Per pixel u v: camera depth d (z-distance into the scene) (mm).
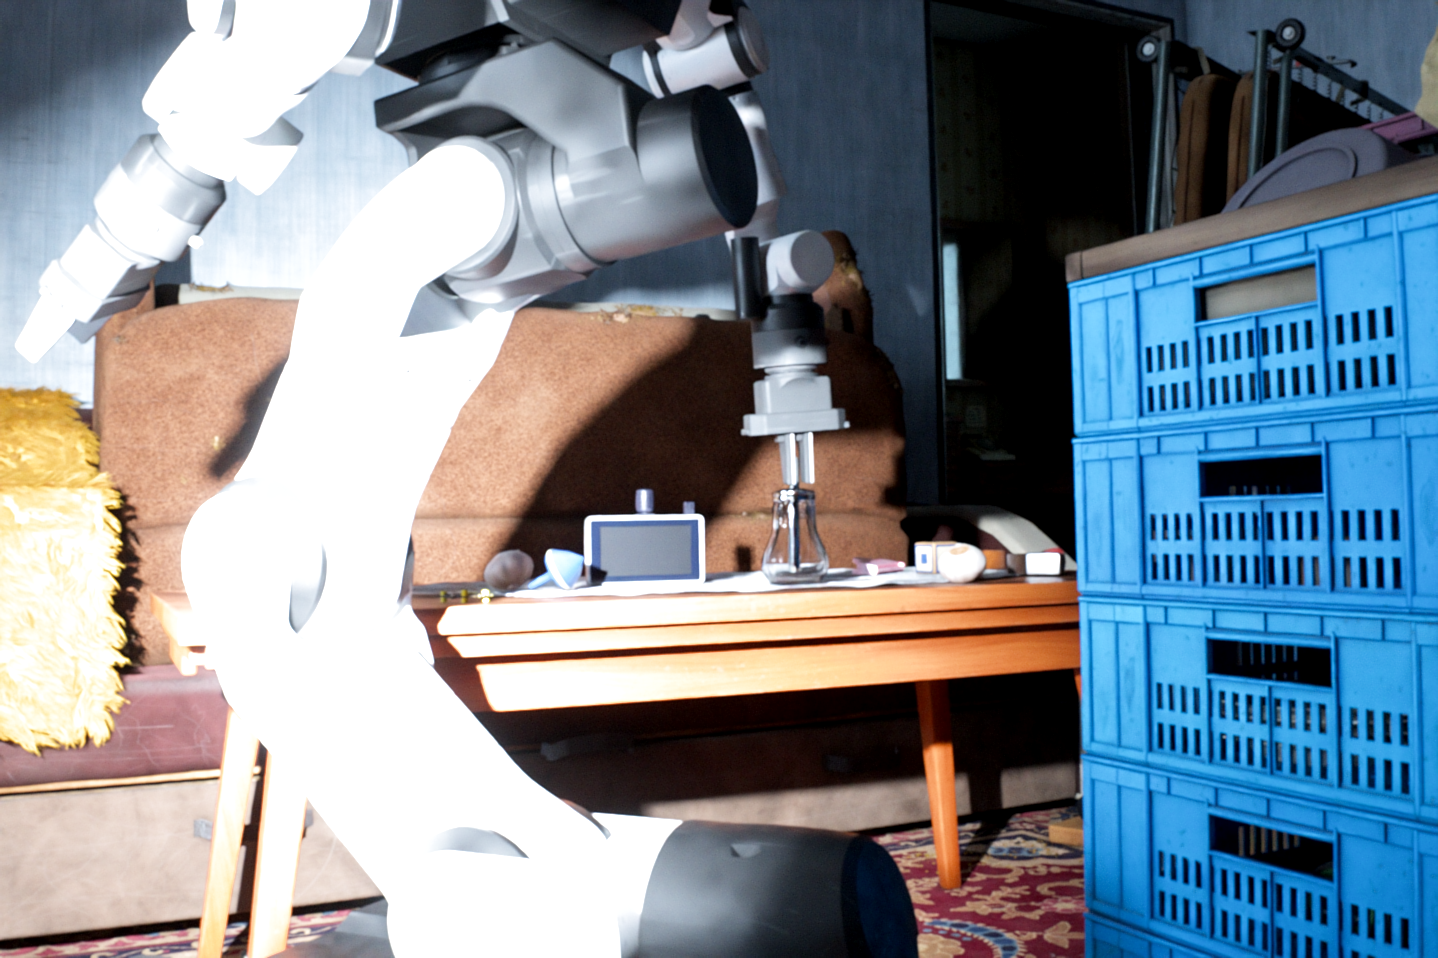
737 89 1643
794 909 971
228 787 1756
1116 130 5732
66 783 1901
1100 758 1118
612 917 998
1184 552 1041
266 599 1143
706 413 2503
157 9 2822
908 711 2564
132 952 1921
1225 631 1000
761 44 1622
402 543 1254
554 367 2407
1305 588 934
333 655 1167
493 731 2164
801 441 1704
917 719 2553
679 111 1052
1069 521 5962
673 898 1006
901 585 1702
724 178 1070
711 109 1071
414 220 1103
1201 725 1023
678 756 2323
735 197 1083
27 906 1852
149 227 1158
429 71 1150
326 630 1217
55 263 1168
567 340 2436
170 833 1945
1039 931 1974
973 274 5954
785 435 1688
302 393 1193
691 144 1039
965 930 1991
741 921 979
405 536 1256
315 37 942
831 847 1003
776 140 3502
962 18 5732
